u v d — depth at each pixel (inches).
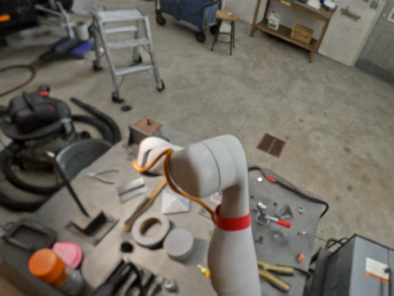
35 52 89.97
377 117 138.74
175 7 129.77
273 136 100.08
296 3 143.71
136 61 106.25
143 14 83.45
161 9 130.36
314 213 42.52
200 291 28.49
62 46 92.00
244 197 16.30
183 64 117.60
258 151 91.38
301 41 163.88
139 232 29.92
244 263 15.90
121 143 40.22
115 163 37.18
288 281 32.74
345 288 35.92
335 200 85.48
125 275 25.91
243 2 176.73
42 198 54.33
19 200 51.58
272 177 44.47
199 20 131.19
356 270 36.99
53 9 87.27
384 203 91.46
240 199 16.25
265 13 173.19
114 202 32.79
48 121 52.29
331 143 108.47
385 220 85.46
